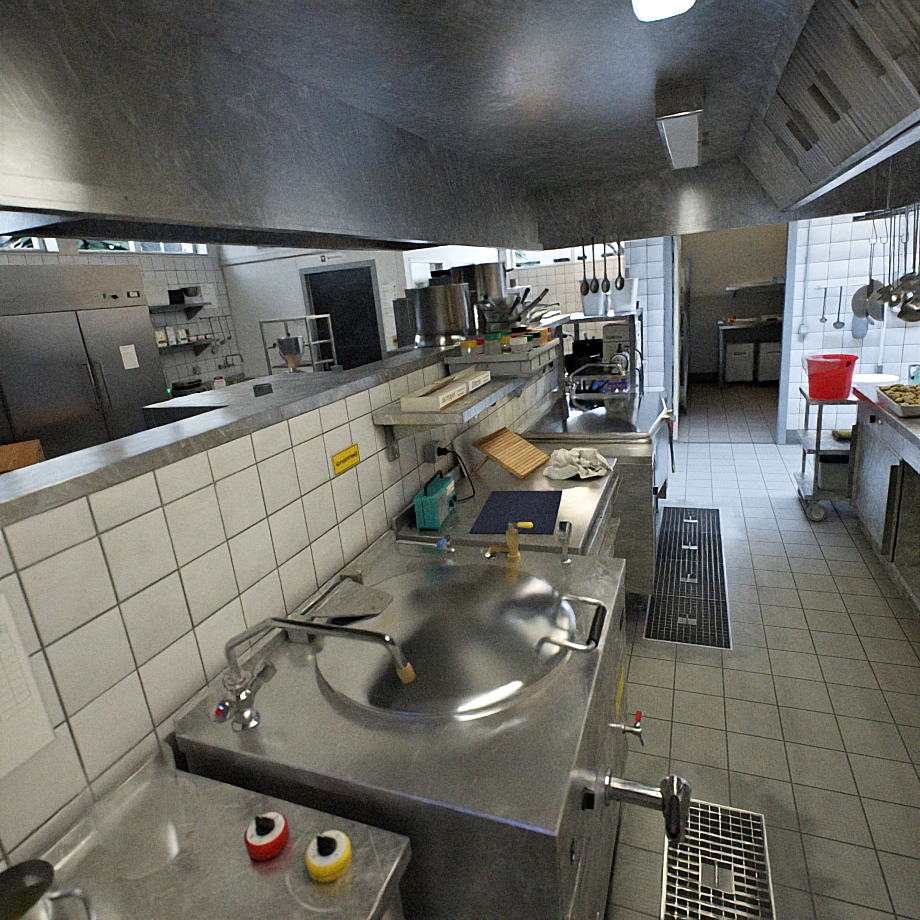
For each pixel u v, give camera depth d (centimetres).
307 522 173.9
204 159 140.7
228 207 142.8
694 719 235.1
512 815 98.4
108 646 115.3
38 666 103.0
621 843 187.1
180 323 687.0
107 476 114.0
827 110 182.1
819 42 158.8
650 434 301.7
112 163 118.7
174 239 290.8
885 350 513.7
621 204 407.0
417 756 112.9
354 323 705.4
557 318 401.3
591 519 215.3
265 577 157.3
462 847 103.9
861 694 239.4
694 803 199.3
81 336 501.7
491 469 284.3
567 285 934.2
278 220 159.8
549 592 160.9
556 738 113.9
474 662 132.1
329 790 112.0
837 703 235.9
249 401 174.6
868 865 172.9
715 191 384.3
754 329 855.5
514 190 376.5
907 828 182.7
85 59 113.2
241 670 141.0
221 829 107.2
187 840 105.7
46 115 106.6
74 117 111.4
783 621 292.3
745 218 379.2
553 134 267.3
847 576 326.7
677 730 230.4
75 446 498.0
